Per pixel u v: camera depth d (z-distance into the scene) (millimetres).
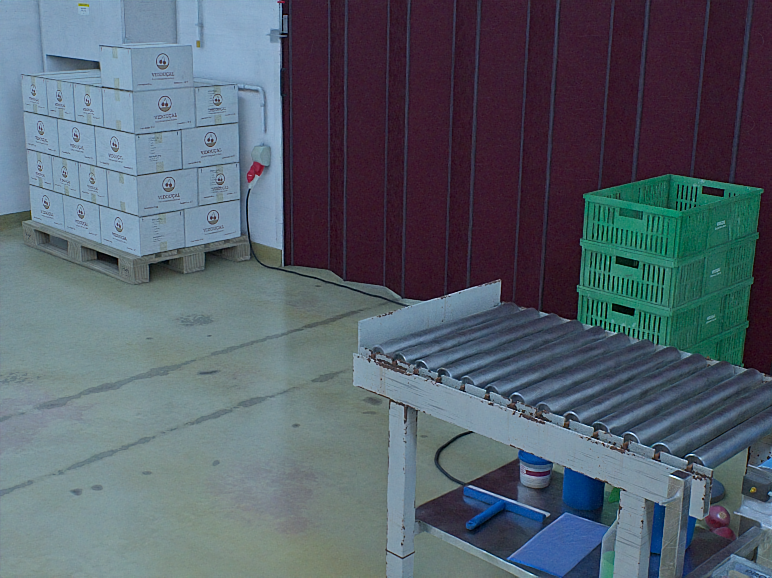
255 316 5412
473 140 5156
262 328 5237
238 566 3175
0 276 6016
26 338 5044
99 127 5945
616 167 4697
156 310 5479
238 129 6342
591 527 2844
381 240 5847
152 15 6433
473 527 2814
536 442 2445
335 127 5889
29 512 3464
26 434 4029
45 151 6408
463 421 2591
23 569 3141
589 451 2345
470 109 5161
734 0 4172
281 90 5978
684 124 4459
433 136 5408
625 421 2397
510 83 5025
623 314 3955
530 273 5127
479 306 3174
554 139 4847
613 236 3920
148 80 5714
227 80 6325
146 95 5722
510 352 2812
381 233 5836
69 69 7120
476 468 3819
